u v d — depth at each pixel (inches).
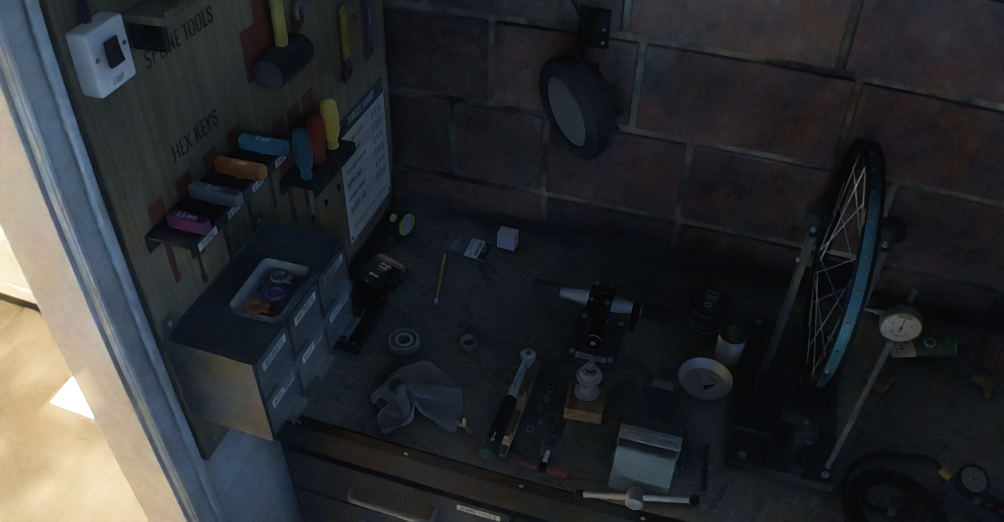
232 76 46.34
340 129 61.53
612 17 59.15
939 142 56.44
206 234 42.17
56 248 37.27
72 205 36.39
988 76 52.10
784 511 51.75
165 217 42.99
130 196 39.93
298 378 50.04
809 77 56.92
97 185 37.31
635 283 68.77
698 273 69.72
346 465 61.45
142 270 42.27
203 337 45.47
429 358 62.37
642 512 52.07
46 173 34.43
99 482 94.80
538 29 61.80
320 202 61.15
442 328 64.80
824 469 53.26
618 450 49.87
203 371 46.03
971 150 55.88
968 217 59.17
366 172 68.08
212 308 47.26
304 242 51.86
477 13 62.96
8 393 105.07
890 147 58.09
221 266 49.78
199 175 45.45
